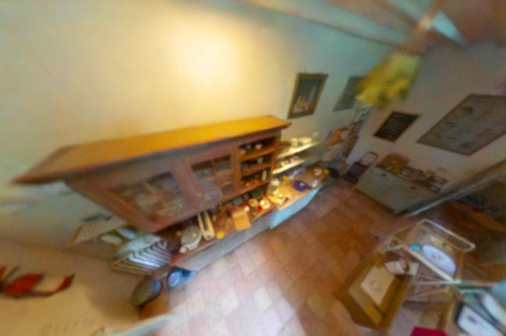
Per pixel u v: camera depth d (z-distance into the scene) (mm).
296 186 2034
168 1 559
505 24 842
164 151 634
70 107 601
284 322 1455
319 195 3025
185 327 1423
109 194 670
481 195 2672
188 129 880
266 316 1491
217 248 1605
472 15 896
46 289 822
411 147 2390
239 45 788
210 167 958
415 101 2177
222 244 1624
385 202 2665
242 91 977
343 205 2792
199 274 1805
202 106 897
